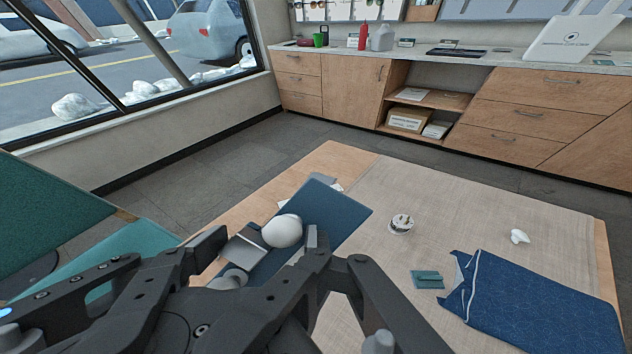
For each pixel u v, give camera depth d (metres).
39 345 0.061
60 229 0.597
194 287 0.077
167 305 0.067
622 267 0.931
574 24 0.854
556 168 1.259
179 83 3.205
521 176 1.398
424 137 1.661
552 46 0.931
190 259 0.106
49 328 0.068
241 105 1.976
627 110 0.927
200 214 1.313
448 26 1.327
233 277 0.139
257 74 1.952
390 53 1.291
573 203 1.212
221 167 1.675
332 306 0.316
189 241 0.122
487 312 0.290
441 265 0.353
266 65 1.984
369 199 0.475
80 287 0.075
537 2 1.036
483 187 0.476
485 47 1.262
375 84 1.492
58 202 0.577
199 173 1.632
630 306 0.821
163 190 1.506
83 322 0.076
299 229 0.117
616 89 0.900
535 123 1.149
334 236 0.143
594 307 0.285
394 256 0.370
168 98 1.528
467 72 1.442
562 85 0.981
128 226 0.748
